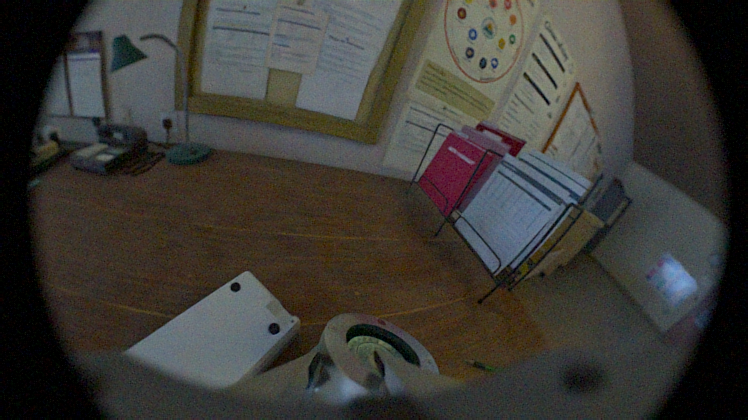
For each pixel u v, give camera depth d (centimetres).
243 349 14.8
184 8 29.4
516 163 45.8
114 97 33.3
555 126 114.2
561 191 34.3
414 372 6.2
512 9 58.9
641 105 131.1
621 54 86.1
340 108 70.4
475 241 52.1
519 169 44.8
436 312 38.4
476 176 56.3
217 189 45.1
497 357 31.1
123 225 22.8
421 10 53.0
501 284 39.7
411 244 56.4
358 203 65.4
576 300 185.2
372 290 38.6
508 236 43.8
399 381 5.5
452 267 53.3
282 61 53.7
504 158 49.4
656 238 219.9
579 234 170.9
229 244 33.9
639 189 271.4
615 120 144.8
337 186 70.1
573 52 78.7
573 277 241.0
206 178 46.5
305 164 76.1
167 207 32.5
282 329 18.6
